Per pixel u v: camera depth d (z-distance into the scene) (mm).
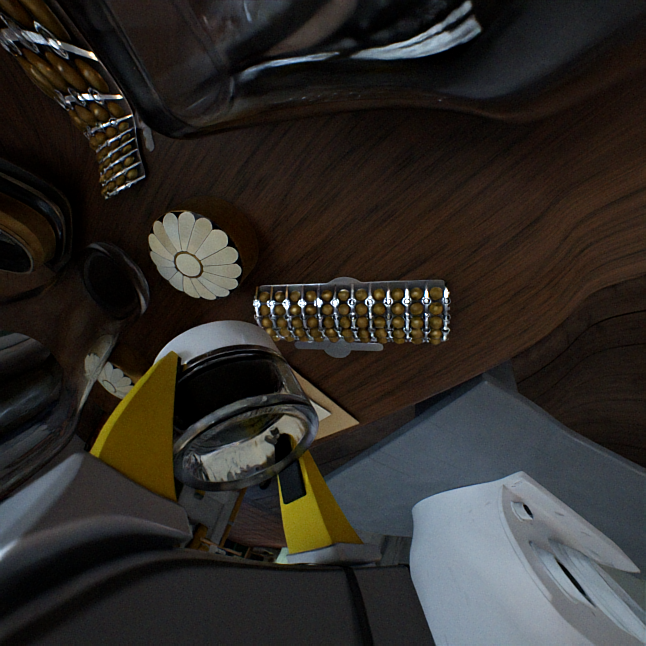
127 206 178
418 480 319
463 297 166
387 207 148
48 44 124
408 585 90
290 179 150
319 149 140
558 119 105
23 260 171
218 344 110
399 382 212
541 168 116
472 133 120
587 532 313
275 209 161
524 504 284
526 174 122
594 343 1003
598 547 321
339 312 175
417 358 197
